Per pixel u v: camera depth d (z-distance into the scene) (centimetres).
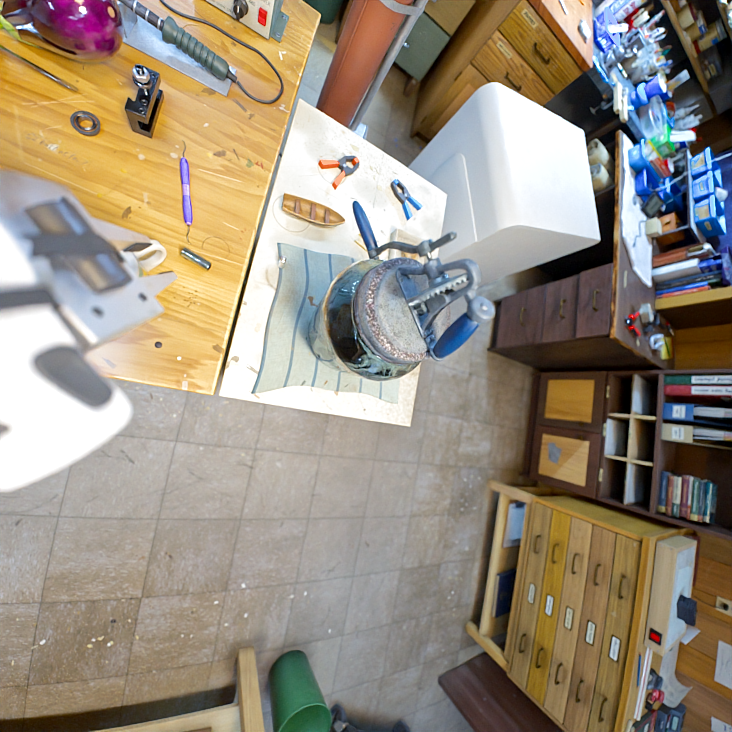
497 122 65.4
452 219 80.2
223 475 111.9
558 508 142.2
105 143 36.0
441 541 165.0
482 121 67.0
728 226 141.6
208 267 41.7
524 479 204.2
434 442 164.2
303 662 117.0
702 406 130.6
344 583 135.1
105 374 35.8
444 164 79.2
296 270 50.2
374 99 151.2
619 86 120.8
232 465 113.6
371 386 56.8
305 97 132.2
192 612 104.6
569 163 79.7
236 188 44.0
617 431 166.8
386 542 147.0
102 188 35.8
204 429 109.3
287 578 122.4
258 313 47.1
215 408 111.3
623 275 127.0
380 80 55.9
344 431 137.5
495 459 189.3
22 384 8.9
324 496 131.7
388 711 144.8
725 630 118.7
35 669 81.4
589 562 124.5
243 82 44.7
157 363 38.6
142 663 95.9
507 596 171.4
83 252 13.9
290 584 122.9
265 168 46.2
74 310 13.3
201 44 38.6
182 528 104.4
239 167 44.3
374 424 145.6
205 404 109.7
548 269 218.4
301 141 51.3
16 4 26.1
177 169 40.1
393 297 31.7
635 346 131.2
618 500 155.1
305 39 50.0
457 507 171.7
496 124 65.5
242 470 115.3
